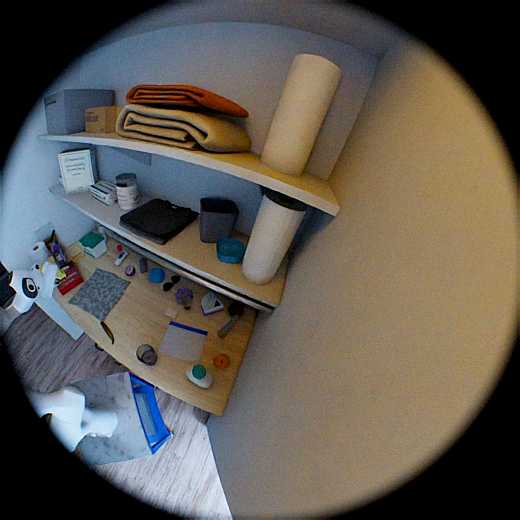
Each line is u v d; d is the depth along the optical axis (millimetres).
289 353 262
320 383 142
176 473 617
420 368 58
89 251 852
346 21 155
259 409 249
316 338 200
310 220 577
